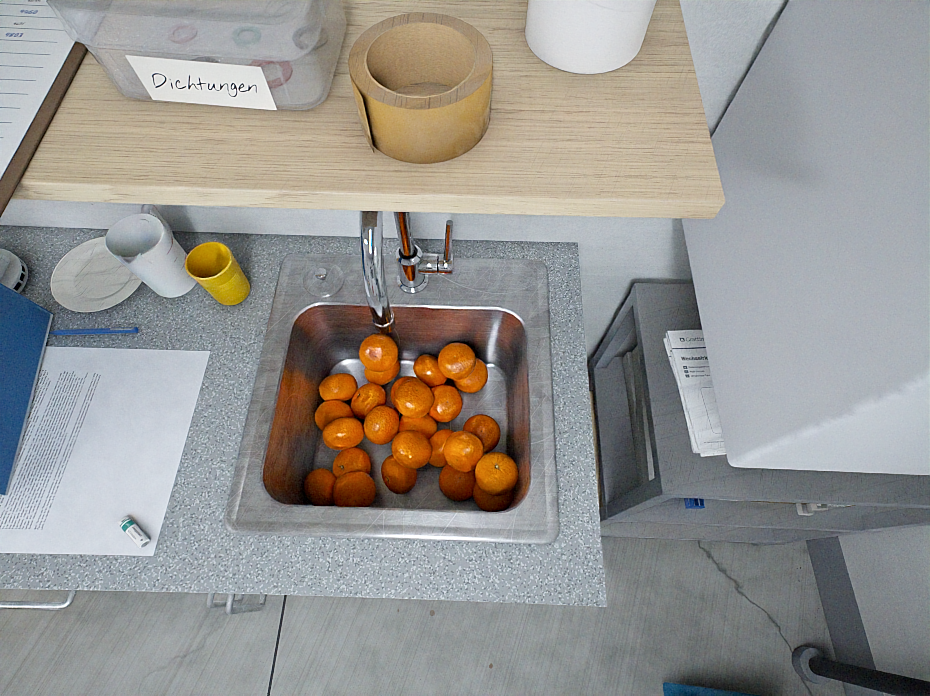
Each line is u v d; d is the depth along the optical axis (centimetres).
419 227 87.7
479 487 84.6
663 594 144.8
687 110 40.3
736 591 145.2
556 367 79.6
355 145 38.8
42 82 41.0
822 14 45.5
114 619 142.6
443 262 80.0
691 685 135.8
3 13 44.6
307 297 84.8
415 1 46.4
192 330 82.5
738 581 146.3
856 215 40.5
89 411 76.6
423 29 37.9
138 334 82.2
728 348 59.3
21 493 71.6
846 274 41.3
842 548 136.8
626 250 91.7
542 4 39.4
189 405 77.0
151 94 39.7
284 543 68.6
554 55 41.6
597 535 69.0
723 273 61.0
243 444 74.0
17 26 43.9
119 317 83.5
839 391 41.6
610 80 41.9
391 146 37.2
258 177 37.5
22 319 77.3
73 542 68.8
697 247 68.2
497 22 45.1
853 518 110.0
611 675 136.6
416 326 90.0
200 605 143.9
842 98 42.5
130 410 76.7
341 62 42.9
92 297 84.6
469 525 69.3
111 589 66.4
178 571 67.2
